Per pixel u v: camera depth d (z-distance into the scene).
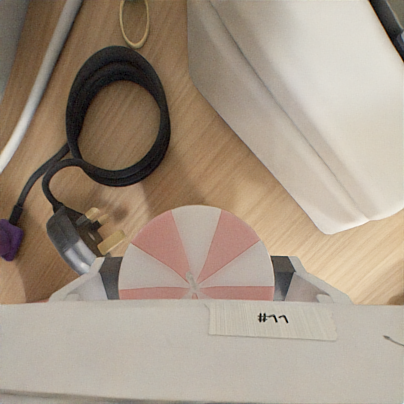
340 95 0.093
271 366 0.059
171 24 0.148
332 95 0.093
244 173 0.167
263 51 0.096
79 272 0.173
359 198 0.110
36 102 0.170
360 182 0.104
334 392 0.053
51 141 0.181
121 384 0.060
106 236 0.200
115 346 0.068
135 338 0.069
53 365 0.066
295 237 0.175
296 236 0.175
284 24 0.090
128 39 0.154
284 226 0.174
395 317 0.065
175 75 0.155
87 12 0.154
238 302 0.076
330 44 0.090
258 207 0.173
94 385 0.060
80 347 0.069
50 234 0.159
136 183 0.181
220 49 0.113
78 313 0.078
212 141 0.164
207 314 0.072
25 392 0.062
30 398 0.062
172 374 0.060
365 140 0.096
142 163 0.162
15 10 0.158
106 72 0.153
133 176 0.171
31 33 0.162
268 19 0.091
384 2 0.086
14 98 0.176
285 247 0.179
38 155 0.186
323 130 0.100
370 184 0.102
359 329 0.064
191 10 0.112
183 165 0.173
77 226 0.162
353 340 0.062
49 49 0.158
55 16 0.157
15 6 0.157
